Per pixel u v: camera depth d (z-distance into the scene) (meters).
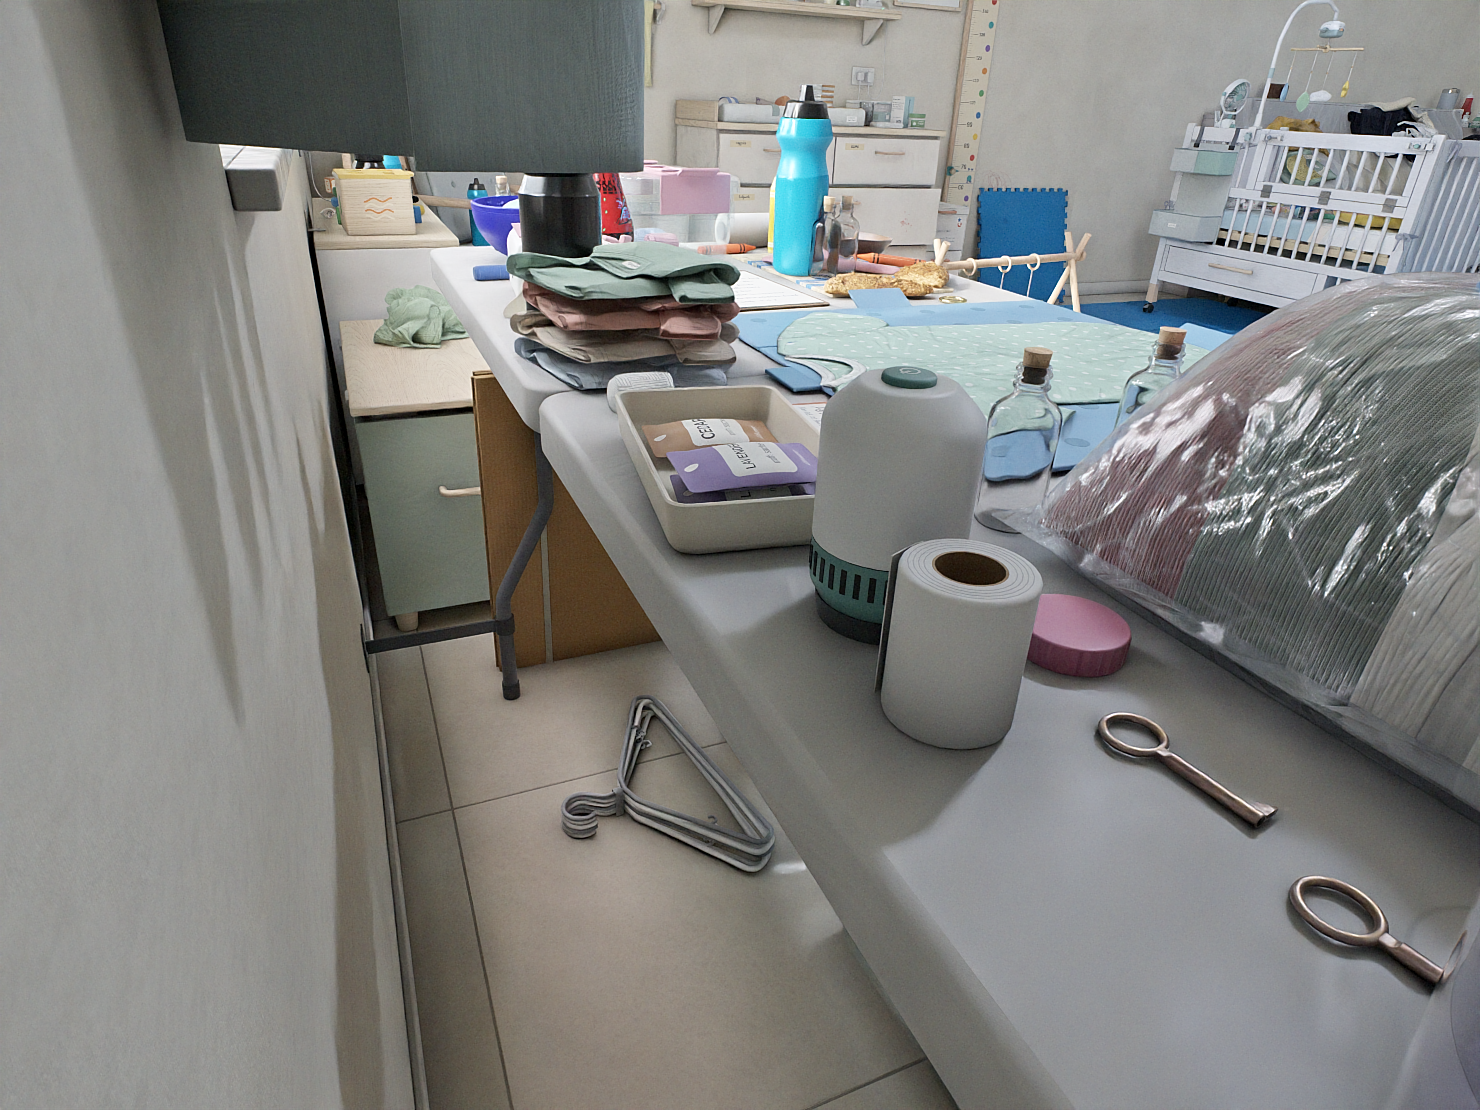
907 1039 1.032
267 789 0.339
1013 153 4.772
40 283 0.176
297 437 0.775
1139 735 0.345
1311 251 4.045
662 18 3.806
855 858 0.290
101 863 0.158
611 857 1.260
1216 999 0.242
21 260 0.168
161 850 0.194
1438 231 3.736
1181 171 4.460
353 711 0.927
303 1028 0.332
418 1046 0.930
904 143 3.952
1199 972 0.250
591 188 0.792
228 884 0.251
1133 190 5.196
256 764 0.325
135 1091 0.157
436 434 1.596
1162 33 4.819
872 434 0.350
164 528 0.244
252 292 0.591
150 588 0.220
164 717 0.214
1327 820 0.307
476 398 1.352
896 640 0.331
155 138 0.328
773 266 1.210
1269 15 5.047
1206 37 4.942
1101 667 0.377
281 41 0.338
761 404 0.640
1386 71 5.582
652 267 0.715
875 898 0.280
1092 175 5.036
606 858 1.258
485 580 1.759
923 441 0.346
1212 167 4.296
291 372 0.832
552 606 1.616
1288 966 0.253
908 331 0.897
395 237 2.109
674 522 0.451
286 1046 0.295
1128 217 5.267
